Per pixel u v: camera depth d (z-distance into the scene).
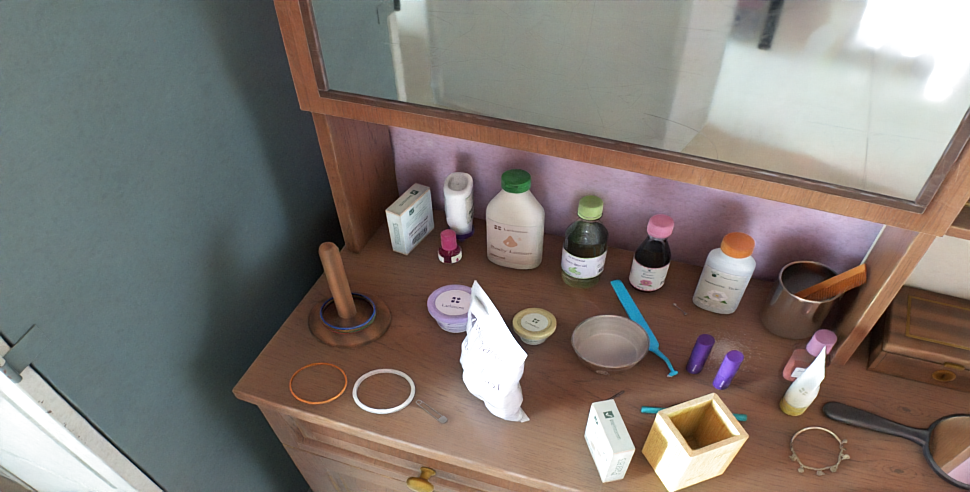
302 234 1.146
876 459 0.835
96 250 0.746
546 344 0.965
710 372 0.930
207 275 0.947
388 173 1.084
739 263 0.908
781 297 0.917
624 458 0.774
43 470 1.097
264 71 0.917
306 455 1.073
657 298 1.017
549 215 1.094
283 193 1.057
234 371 1.081
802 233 0.961
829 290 0.911
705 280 0.956
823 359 0.806
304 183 1.102
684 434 0.841
